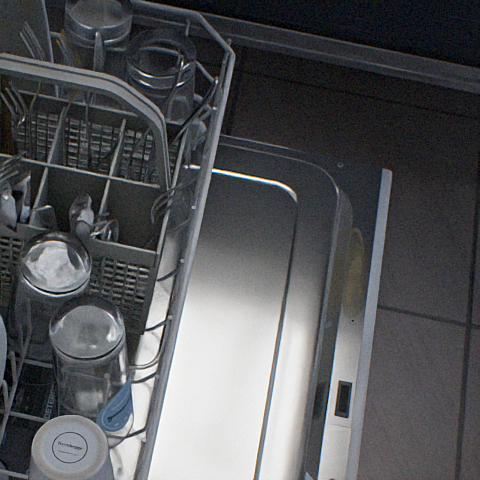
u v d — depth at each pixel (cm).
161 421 106.2
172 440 105.4
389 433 134.5
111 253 94.1
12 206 87.5
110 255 94.4
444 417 135.8
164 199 96.5
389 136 154.6
